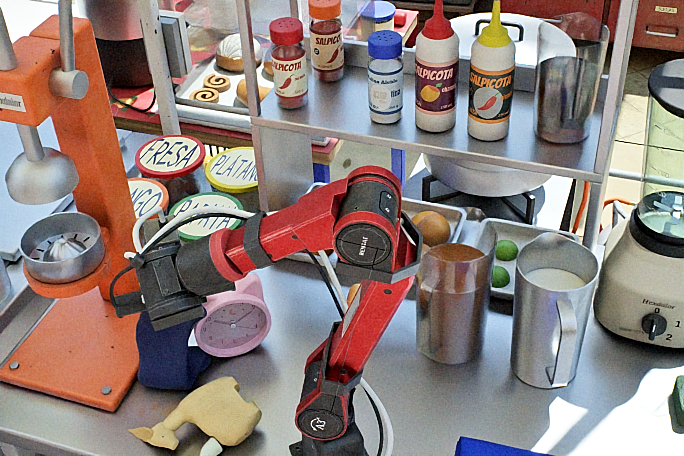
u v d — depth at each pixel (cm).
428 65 123.1
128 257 103.6
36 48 111.2
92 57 118.6
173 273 101.0
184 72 169.9
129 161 167.4
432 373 131.3
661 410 124.7
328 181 186.8
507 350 134.1
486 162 125.7
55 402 129.9
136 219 137.1
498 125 125.9
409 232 100.7
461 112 133.4
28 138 113.2
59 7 107.4
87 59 117.7
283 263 150.5
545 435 122.3
